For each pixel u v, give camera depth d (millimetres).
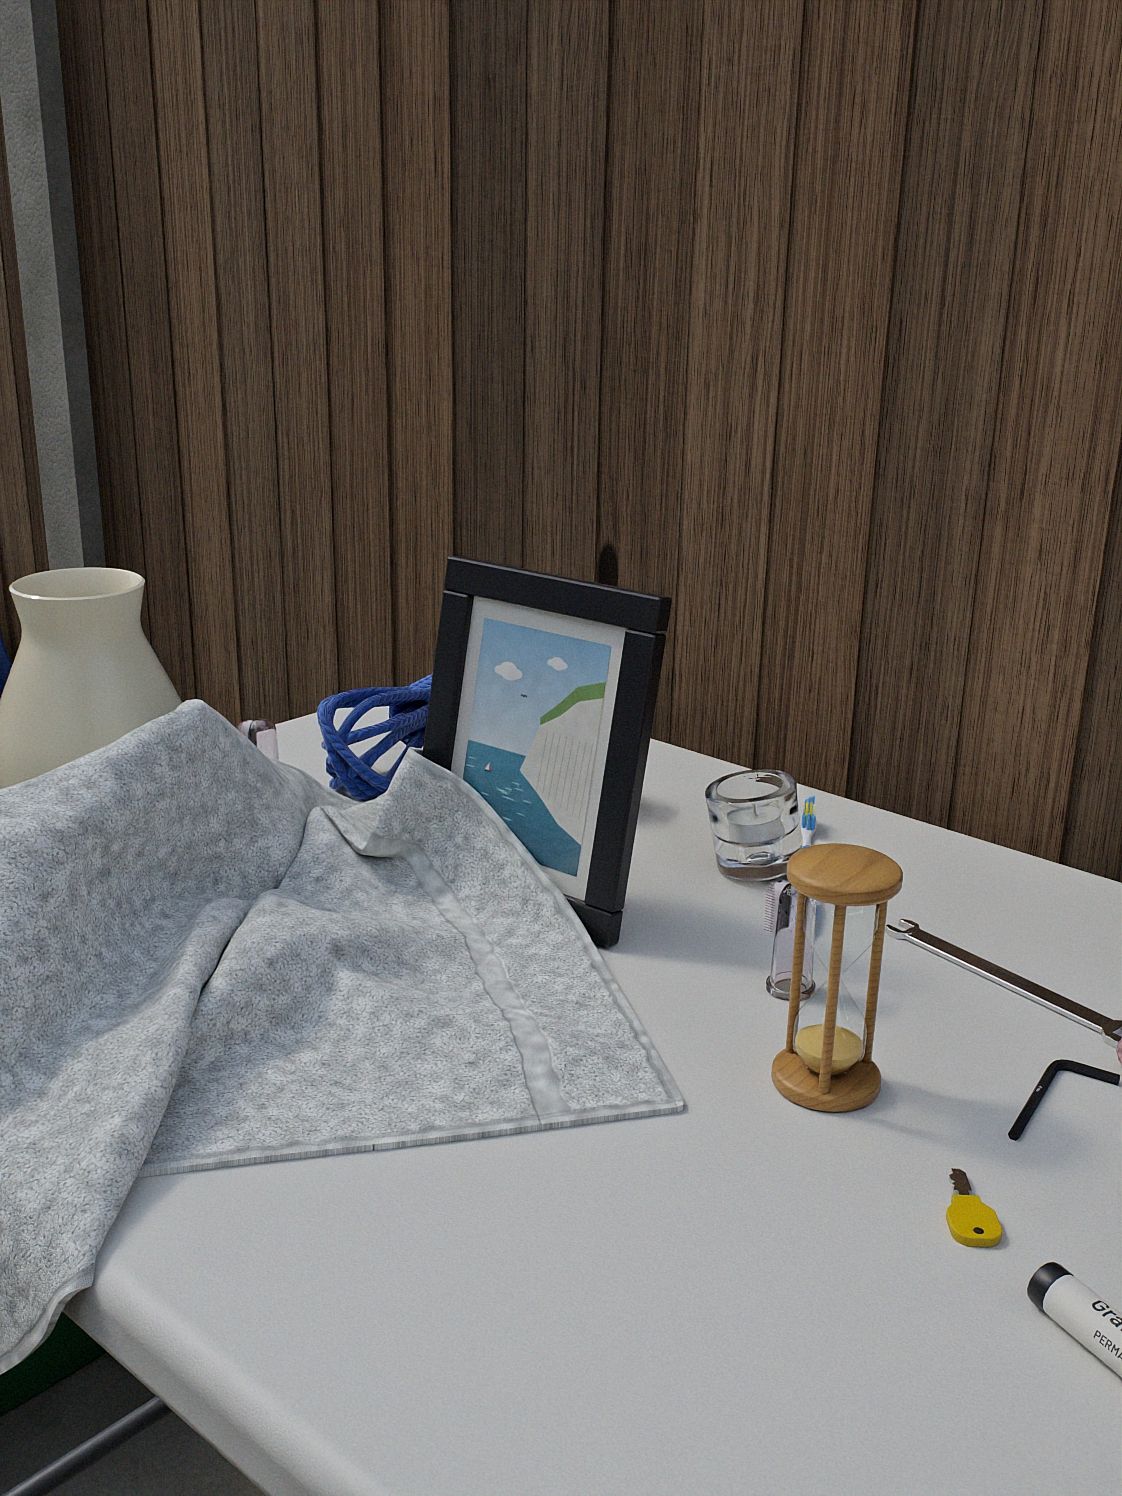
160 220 1704
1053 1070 778
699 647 1328
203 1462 1459
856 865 727
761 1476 533
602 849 898
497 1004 829
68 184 1808
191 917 854
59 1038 755
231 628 1810
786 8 1119
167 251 1714
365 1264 635
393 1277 628
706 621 1315
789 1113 746
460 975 865
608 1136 725
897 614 1184
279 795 968
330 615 1673
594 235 1292
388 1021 798
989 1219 662
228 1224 658
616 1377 576
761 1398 567
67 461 1914
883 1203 680
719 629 1307
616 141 1255
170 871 877
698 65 1183
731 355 1229
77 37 1729
